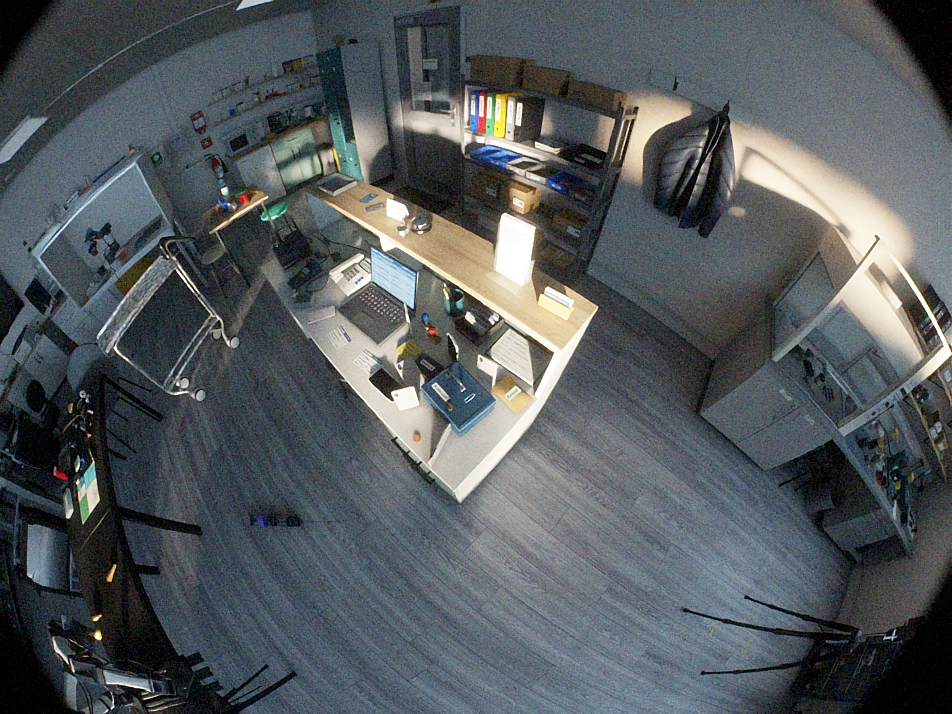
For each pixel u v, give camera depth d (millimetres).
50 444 1043
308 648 944
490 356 1135
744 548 1133
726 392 1399
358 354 1147
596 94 1217
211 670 664
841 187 586
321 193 1331
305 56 2484
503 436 967
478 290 910
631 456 1600
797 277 1041
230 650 810
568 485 1528
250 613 1003
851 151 411
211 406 1751
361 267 1370
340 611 1108
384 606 1149
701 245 1604
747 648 672
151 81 1267
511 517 1440
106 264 1494
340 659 933
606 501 1459
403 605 1159
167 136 1935
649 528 1339
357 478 1551
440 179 3093
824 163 611
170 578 980
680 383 1872
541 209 2282
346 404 1810
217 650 779
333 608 1113
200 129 2233
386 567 1276
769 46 439
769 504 1260
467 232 1084
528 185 2155
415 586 1224
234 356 2005
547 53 1406
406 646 1021
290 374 1925
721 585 1031
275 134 2905
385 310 1250
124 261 1578
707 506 1356
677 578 1132
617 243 2133
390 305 1266
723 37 607
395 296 1264
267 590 1113
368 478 1554
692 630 904
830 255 714
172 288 2541
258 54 2100
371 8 1755
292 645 937
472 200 2973
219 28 1300
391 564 1287
